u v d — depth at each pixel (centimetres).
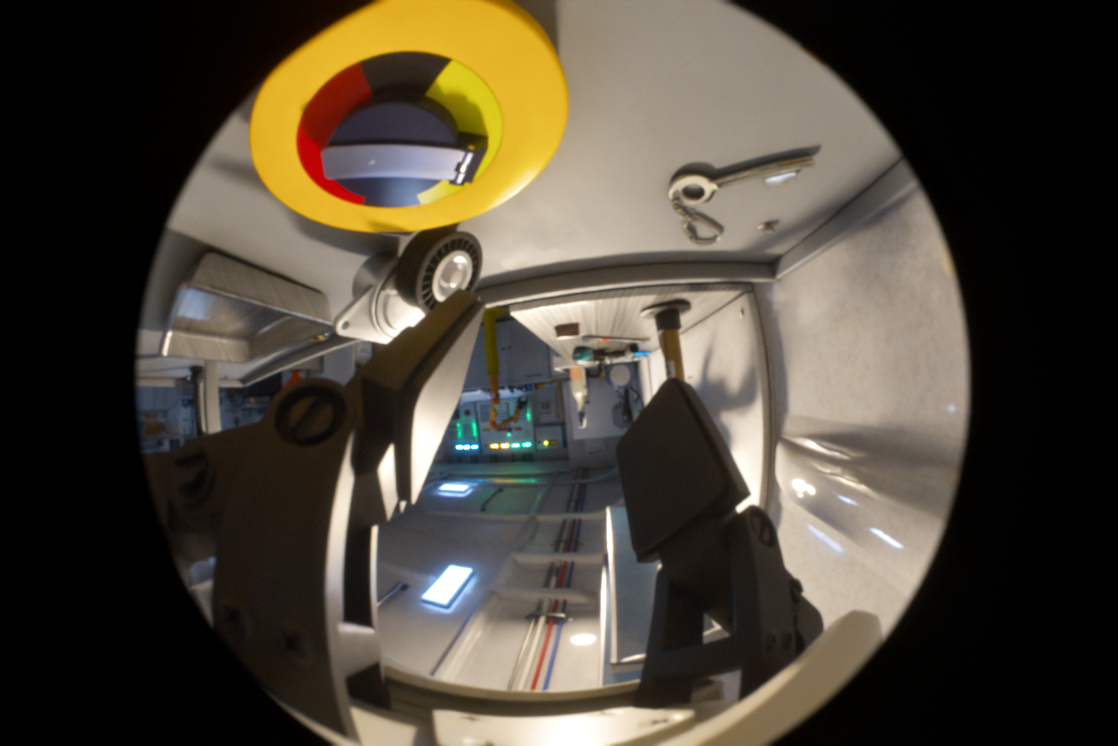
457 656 59.2
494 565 131.2
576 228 17.9
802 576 15.8
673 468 5.5
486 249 19.5
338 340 31.4
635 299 31.8
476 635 74.1
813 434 18.7
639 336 59.6
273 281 12.1
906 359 6.5
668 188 12.9
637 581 54.6
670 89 5.6
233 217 5.0
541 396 380.5
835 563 11.4
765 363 27.6
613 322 43.8
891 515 5.3
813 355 18.6
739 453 34.3
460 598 99.5
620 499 179.4
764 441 27.5
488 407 378.9
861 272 9.8
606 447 306.2
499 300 27.0
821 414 17.8
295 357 34.0
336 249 13.6
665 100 6.3
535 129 6.4
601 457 307.1
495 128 6.1
